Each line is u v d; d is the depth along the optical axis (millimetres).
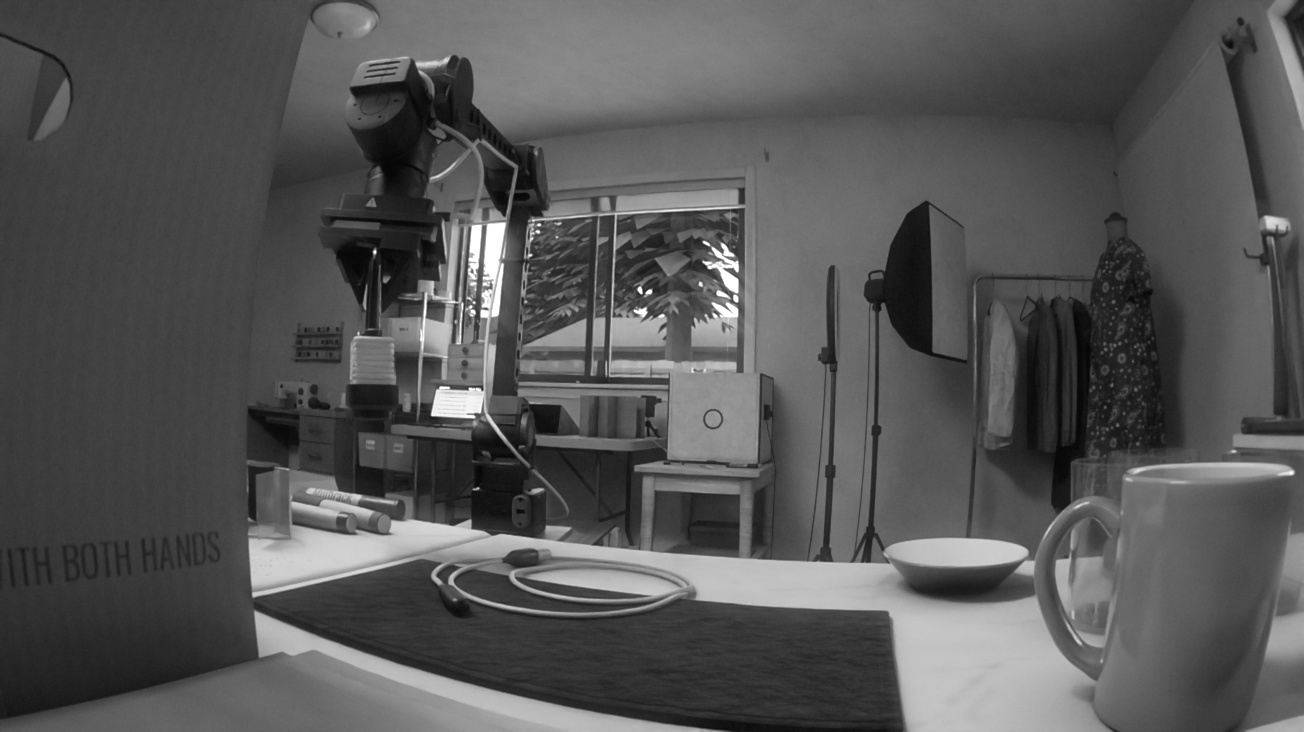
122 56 161
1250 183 1422
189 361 208
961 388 3163
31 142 131
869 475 3267
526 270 1071
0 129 338
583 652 298
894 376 3276
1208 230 1806
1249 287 1491
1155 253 2342
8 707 107
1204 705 140
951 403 3172
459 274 4200
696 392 3108
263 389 4590
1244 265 1518
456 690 248
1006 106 3055
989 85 2868
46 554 137
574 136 3950
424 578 410
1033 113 3068
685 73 3128
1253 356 1472
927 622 346
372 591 363
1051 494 2919
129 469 177
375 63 513
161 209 190
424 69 588
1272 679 159
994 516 3040
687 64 3034
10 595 120
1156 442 1910
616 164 3847
